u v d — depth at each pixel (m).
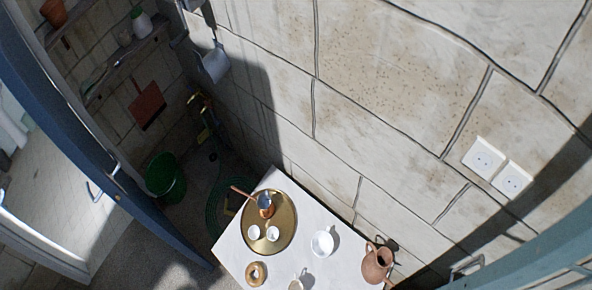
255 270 1.091
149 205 1.255
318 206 1.232
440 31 0.399
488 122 0.422
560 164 0.325
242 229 1.189
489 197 0.519
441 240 0.775
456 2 0.346
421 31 0.428
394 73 0.535
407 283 1.221
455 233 0.698
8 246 0.763
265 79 0.948
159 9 1.294
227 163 1.930
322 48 0.645
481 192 0.532
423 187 0.689
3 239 0.721
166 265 1.536
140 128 1.526
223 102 1.450
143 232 1.659
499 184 0.463
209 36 1.052
